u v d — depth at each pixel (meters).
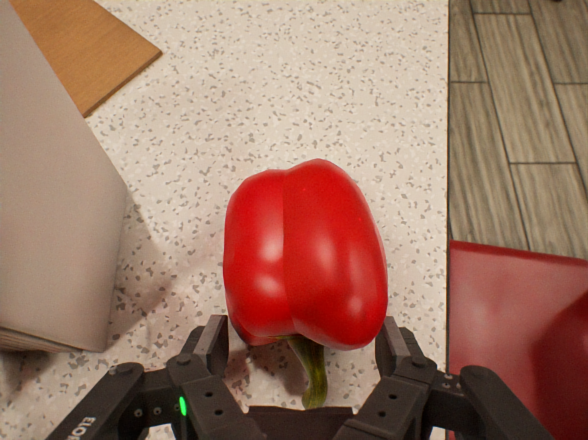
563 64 1.282
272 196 0.183
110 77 0.269
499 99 1.223
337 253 0.164
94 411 0.130
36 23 0.280
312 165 0.191
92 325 0.200
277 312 0.169
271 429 0.124
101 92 0.265
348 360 0.223
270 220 0.177
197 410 0.122
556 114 1.217
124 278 0.230
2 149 0.130
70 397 0.209
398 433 0.114
